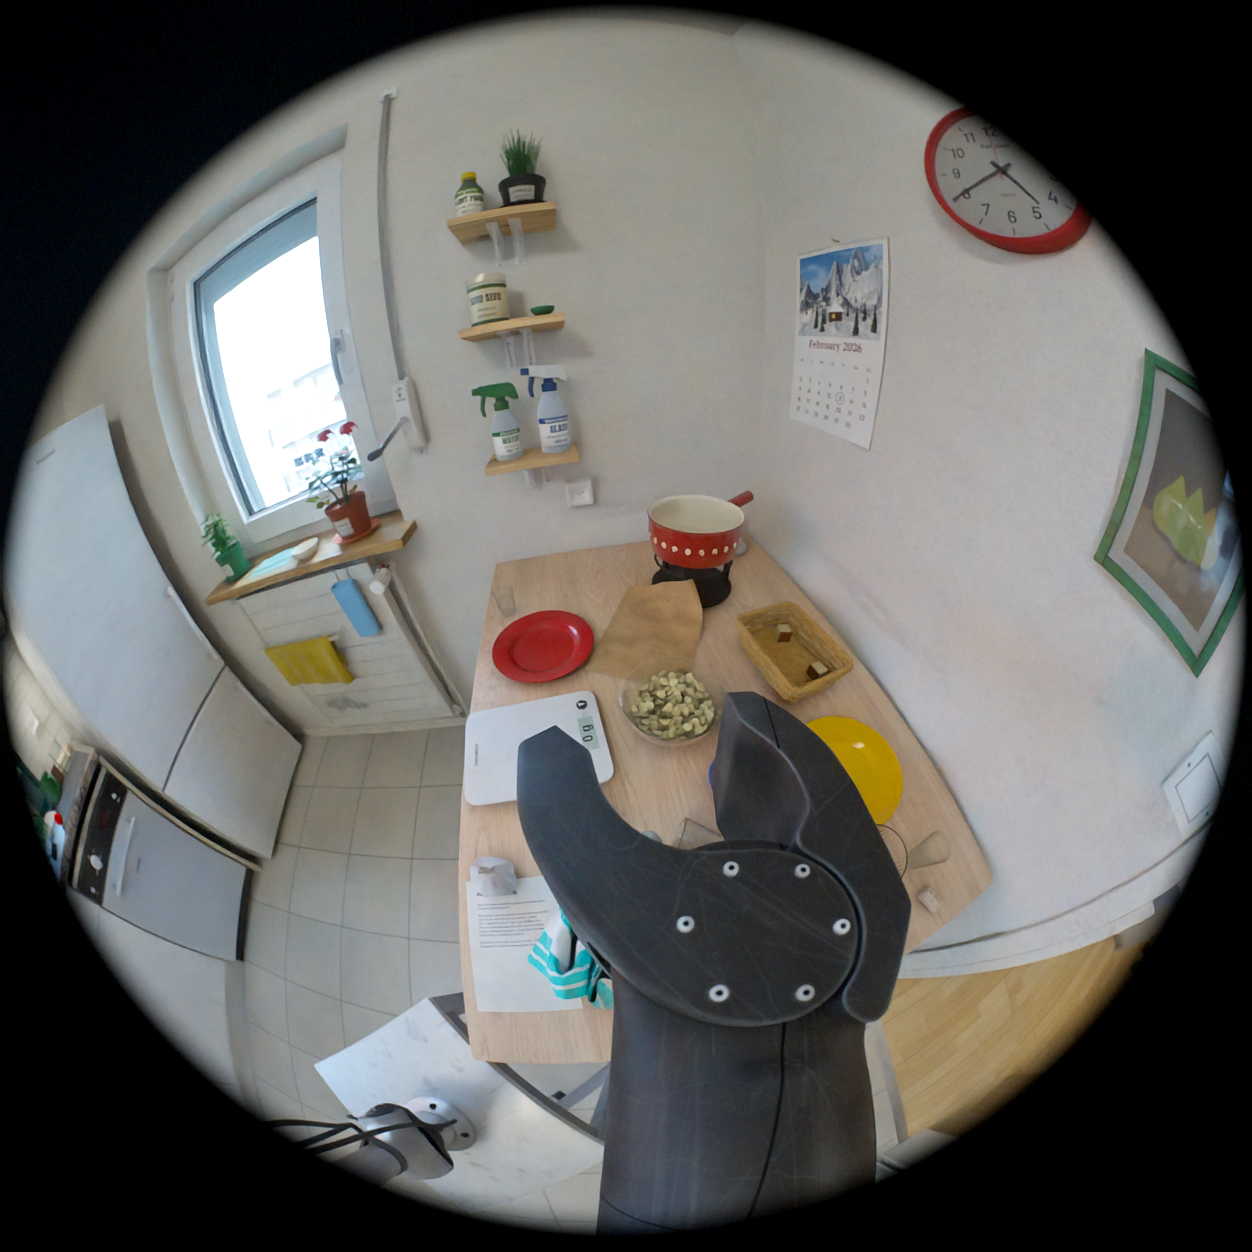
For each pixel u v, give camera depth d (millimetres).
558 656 667
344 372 615
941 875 290
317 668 925
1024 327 139
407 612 1025
